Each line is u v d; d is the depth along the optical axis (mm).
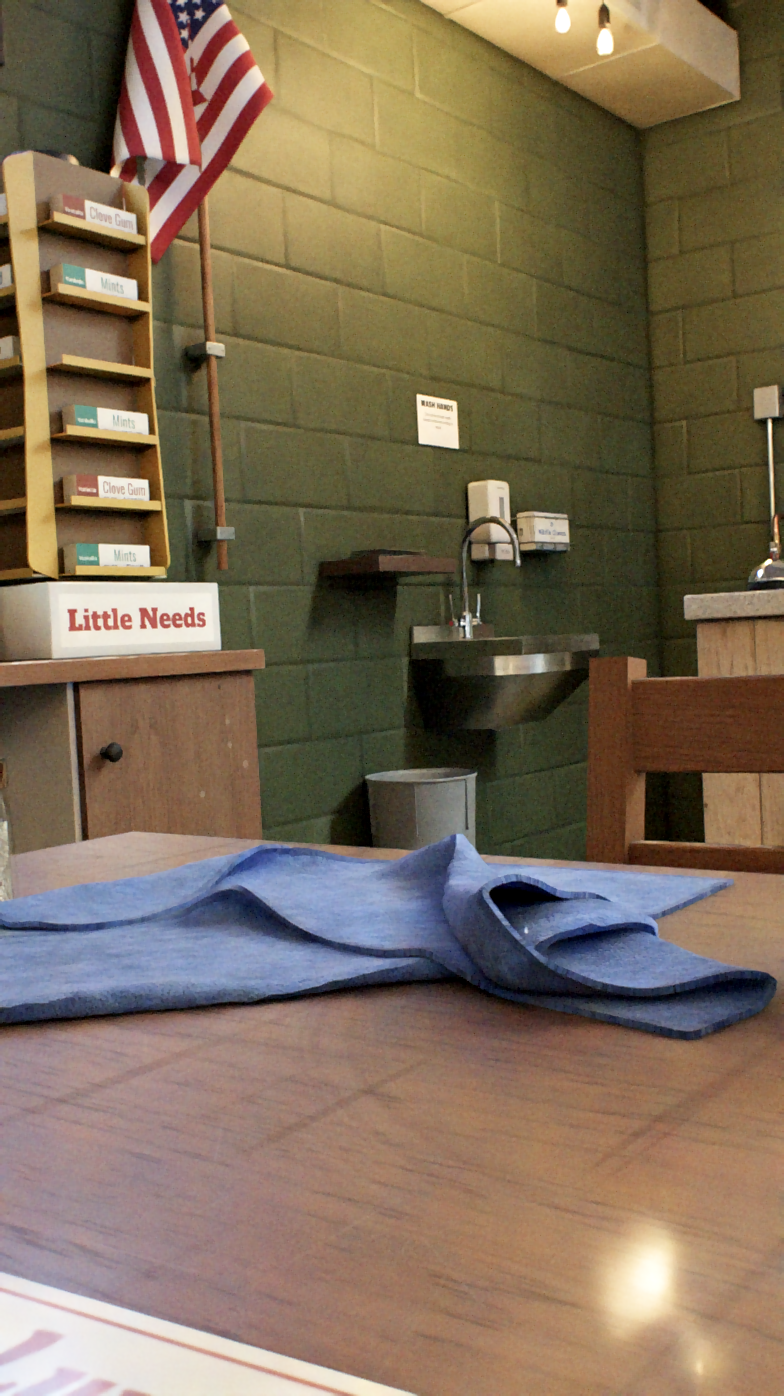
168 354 3099
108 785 2250
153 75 2906
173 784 2367
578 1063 356
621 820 984
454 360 4021
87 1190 288
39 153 2344
